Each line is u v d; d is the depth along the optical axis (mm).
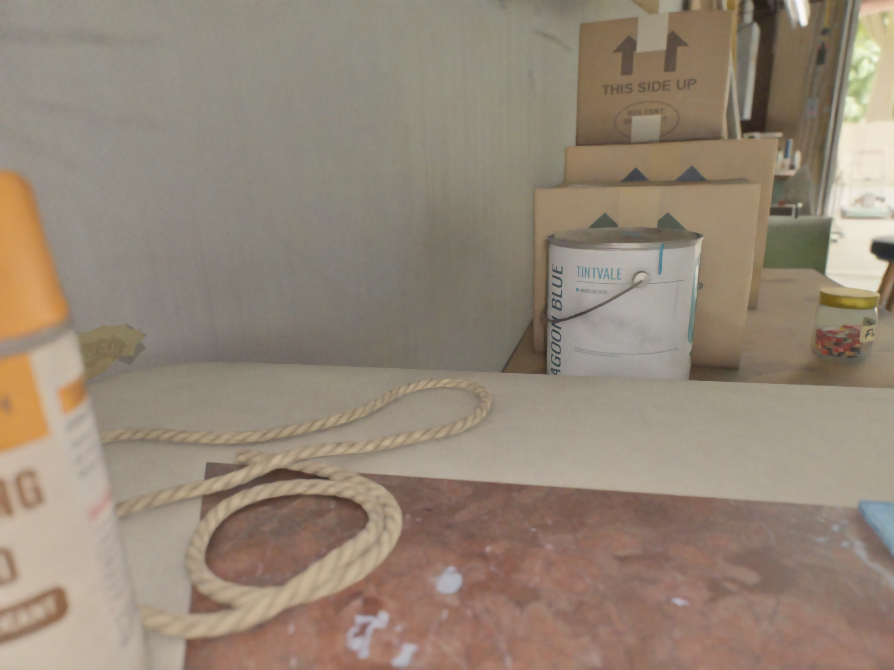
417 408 489
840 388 506
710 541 302
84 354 714
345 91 1029
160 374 593
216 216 846
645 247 561
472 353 1562
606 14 2090
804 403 476
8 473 174
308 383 555
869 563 281
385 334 1219
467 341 1528
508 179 1602
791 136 4756
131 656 221
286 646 246
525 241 1754
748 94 4345
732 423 444
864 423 437
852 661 227
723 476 369
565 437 429
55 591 190
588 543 304
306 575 262
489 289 1594
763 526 312
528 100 1645
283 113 922
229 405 507
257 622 252
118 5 698
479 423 457
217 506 336
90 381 728
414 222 1252
